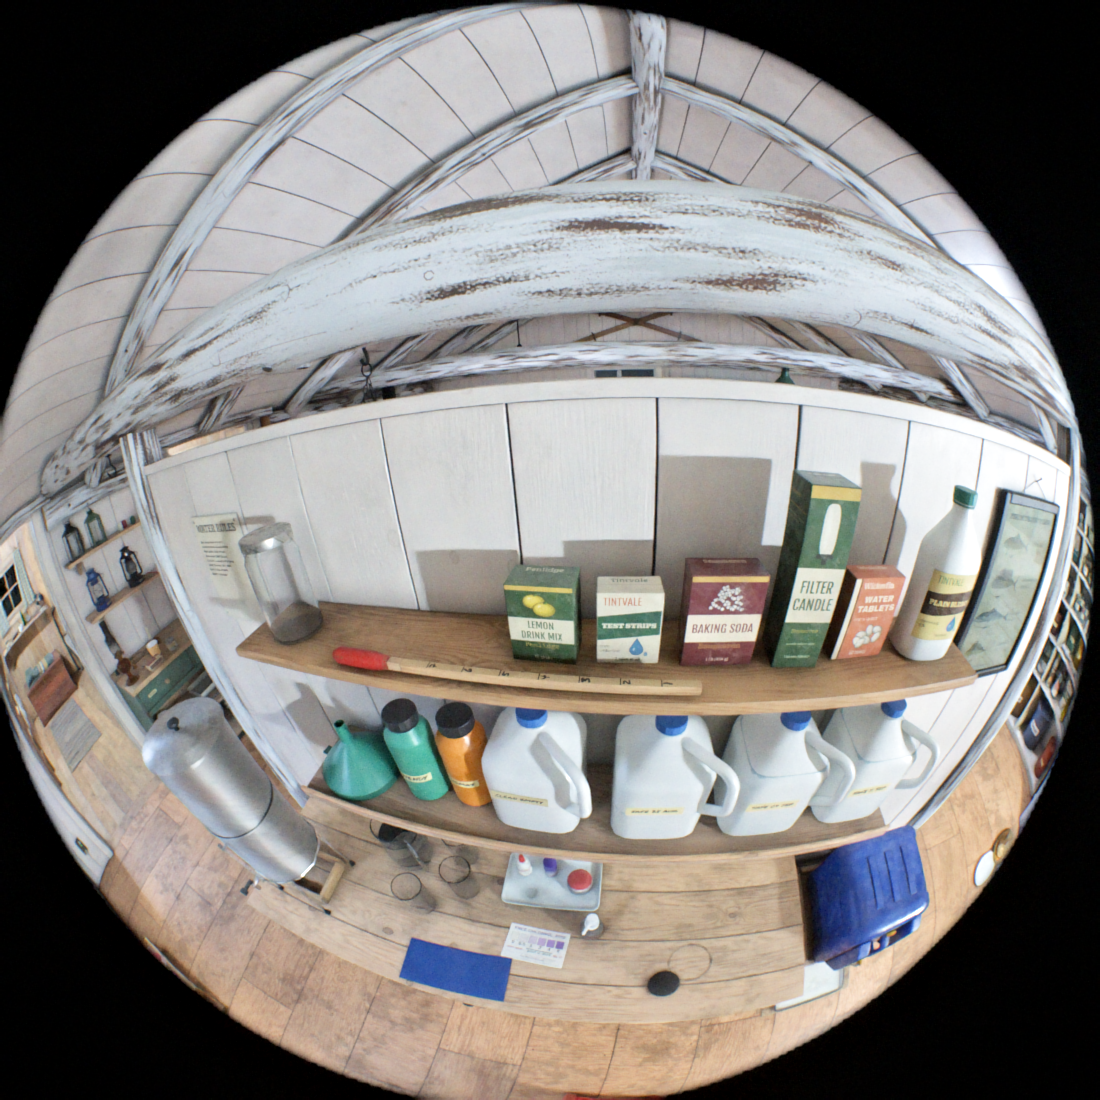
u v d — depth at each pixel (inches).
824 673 15.88
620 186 11.60
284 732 37.56
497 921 28.83
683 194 10.93
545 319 196.21
